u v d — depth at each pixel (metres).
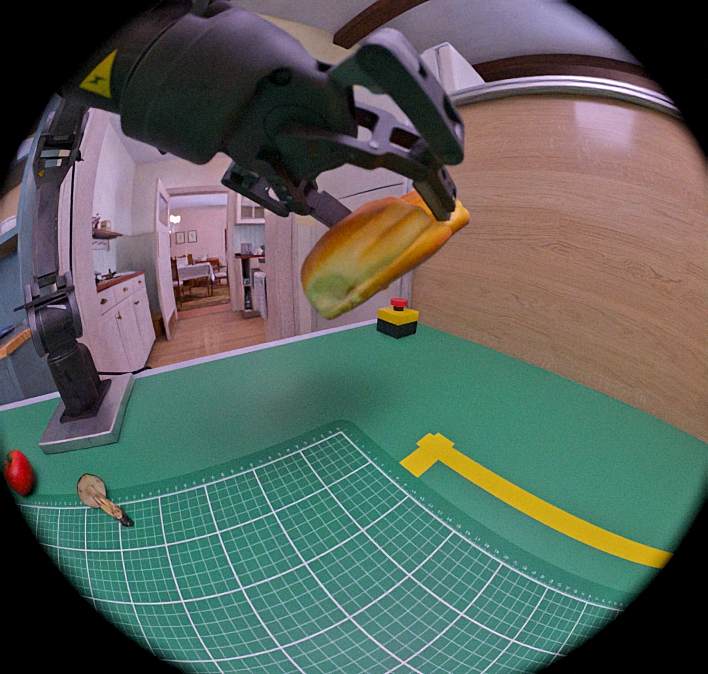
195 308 3.562
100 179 0.847
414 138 0.082
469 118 0.341
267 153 0.084
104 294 0.821
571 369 0.313
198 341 2.246
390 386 0.321
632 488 0.079
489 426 0.234
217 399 0.261
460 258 0.475
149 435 0.173
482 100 0.296
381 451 0.205
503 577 0.071
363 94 0.610
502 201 0.363
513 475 0.162
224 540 0.099
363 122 0.082
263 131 0.072
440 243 0.106
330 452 0.201
